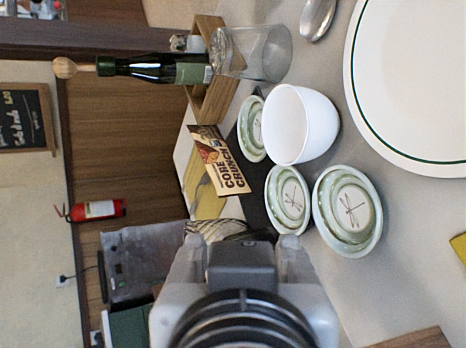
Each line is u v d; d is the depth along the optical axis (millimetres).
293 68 452
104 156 2780
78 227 2736
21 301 2344
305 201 413
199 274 258
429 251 305
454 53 263
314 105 350
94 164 2827
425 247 308
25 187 2791
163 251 2344
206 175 741
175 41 587
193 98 673
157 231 2412
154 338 162
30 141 2381
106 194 2964
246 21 549
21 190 2768
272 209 491
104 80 2163
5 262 2448
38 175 2729
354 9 331
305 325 147
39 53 1870
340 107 384
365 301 378
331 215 398
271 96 399
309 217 423
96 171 2911
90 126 2456
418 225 312
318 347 147
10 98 2047
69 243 2648
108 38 2025
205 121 644
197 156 801
